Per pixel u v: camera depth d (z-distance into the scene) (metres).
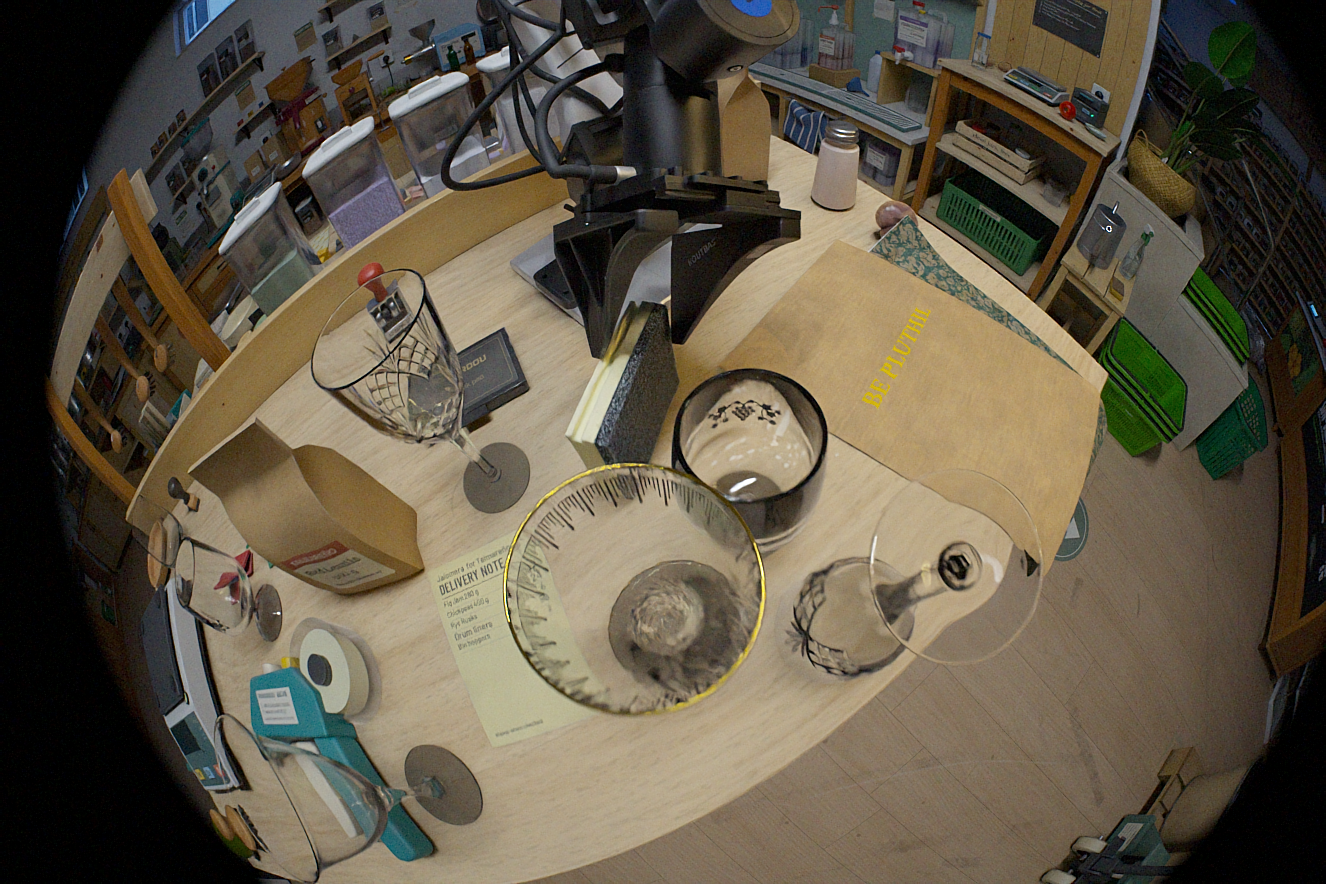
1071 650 0.862
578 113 0.319
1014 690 0.838
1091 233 1.080
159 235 0.741
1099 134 0.924
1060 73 1.095
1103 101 0.925
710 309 0.426
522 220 0.537
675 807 0.196
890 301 0.424
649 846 0.675
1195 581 0.832
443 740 0.210
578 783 0.204
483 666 0.249
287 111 1.079
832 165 0.467
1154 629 0.799
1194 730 0.426
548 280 0.427
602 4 0.181
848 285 0.437
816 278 0.444
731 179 0.209
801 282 0.441
